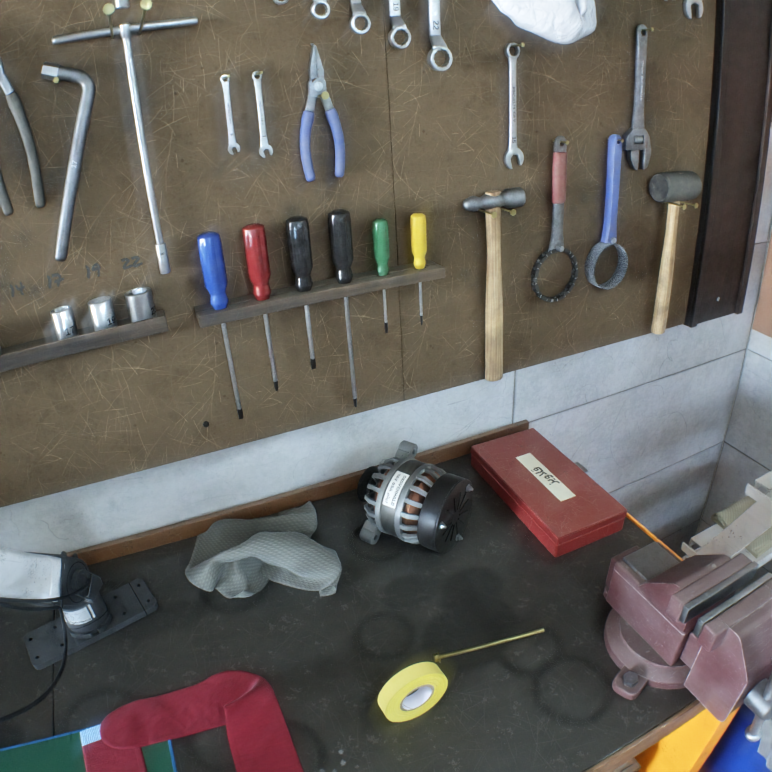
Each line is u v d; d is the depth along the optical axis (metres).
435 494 0.829
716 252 1.158
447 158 0.818
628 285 1.067
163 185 0.686
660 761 0.926
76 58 0.581
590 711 0.620
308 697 0.671
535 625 0.744
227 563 0.841
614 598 0.714
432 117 0.782
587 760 0.566
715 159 1.033
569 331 1.054
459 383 1.003
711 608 0.600
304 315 0.839
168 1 0.592
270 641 0.750
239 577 0.830
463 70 0.768
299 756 0.600
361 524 0.951
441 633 0.747
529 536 0.896
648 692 0.631
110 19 0.460
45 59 0.567
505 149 0.847
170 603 0.814
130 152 0.653
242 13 0.630
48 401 0.739
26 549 0.852
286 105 0.702
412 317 0.911
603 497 0.898
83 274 0.692
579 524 0.850
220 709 0.655
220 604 0.811
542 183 0.897
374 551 0.894
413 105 0.764
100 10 0.567
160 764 0.586
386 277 0.815
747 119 1.038
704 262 1.140
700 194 1.047
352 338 0.885
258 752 0.603
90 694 0.671
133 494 0.890
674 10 0.848
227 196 0.724
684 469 1.499
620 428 1.298
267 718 0.642
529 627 0.742
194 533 0.939
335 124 0.719
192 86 0.648
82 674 0.699
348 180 0.777
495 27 0.755
